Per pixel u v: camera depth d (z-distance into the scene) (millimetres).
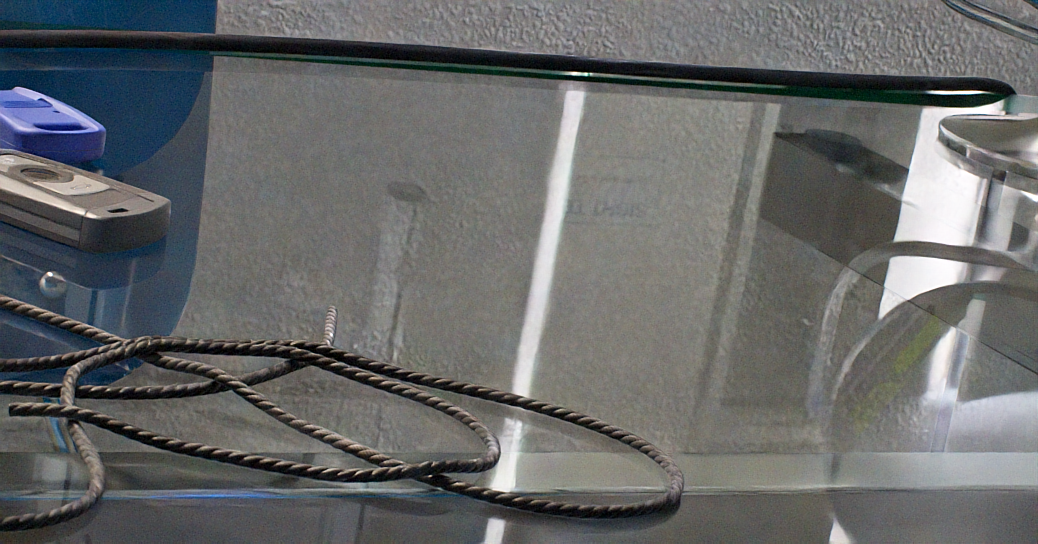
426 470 744
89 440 728
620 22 2280
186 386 781
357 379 818
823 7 2362
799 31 2358
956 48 2435
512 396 824
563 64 1296
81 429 735
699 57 2323
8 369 772
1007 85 1451
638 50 2295
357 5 2172
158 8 1259
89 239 897
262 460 737
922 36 2415
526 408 823
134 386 773
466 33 2221
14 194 910
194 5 1262
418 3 2195
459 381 828
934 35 2421
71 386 757
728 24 2326
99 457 718
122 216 901
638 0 2281
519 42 2245
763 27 2342
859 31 2385
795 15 2352
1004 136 1286
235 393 783
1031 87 2483
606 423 814
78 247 899
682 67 1327
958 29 2430
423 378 827
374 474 740
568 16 2257
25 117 994
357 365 827
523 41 2246
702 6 2309
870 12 2384
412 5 2193
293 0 2148
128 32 1182
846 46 2384
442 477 748
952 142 1288
